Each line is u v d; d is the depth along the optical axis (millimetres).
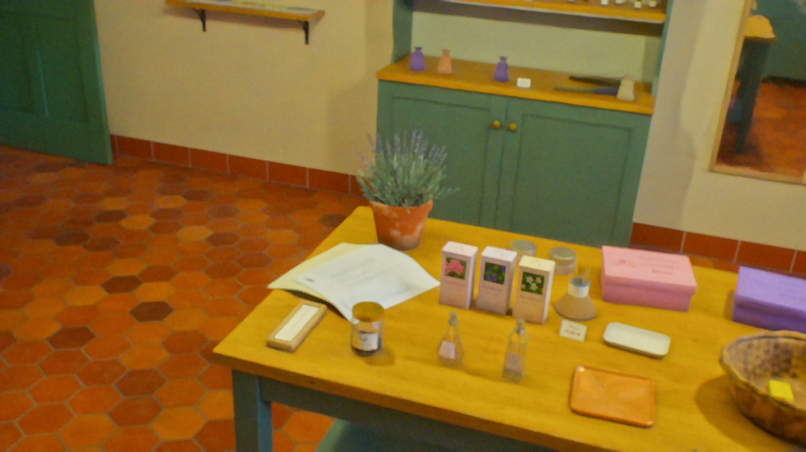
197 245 3720
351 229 2125
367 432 2262
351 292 1752
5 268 3434
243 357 1564
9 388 2686
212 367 2850
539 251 2057
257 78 4260
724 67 3497
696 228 3817
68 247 3640
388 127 3642
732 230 3766
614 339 1681
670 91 3609
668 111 3646
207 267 3533
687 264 1867
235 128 4427
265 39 4155
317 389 1531
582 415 1449
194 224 3927
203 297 3292
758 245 3754
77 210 4010
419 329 1688
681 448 1378
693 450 1375
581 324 1738
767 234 3721
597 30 3588
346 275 1820
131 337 2999
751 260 3793
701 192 3742
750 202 3688
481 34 3763
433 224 2179
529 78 3563
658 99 3640
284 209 4144
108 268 3478
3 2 4374
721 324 1766
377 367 1555
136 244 3700
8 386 2696
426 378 1529
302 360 1564
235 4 3963
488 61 3802
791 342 1550
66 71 4429
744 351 1534
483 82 3459
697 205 3772
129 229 3841
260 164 4468
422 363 1574
